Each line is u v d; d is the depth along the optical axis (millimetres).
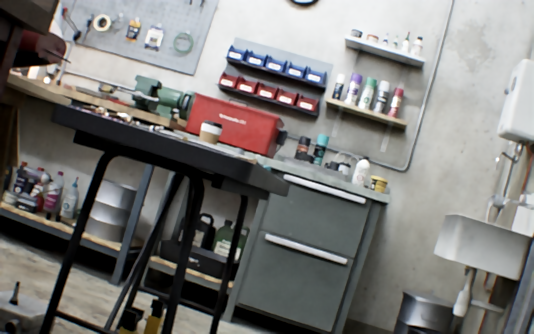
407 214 4190
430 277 4151
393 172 4214
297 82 4312
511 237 2839
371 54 4270
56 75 4504
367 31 4281
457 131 4182
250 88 4184
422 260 4163
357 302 4194
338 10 4310
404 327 3838
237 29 4377
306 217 3675
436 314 3778
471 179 4156
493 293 3338
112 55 4465
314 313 3641
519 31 4168
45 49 1627
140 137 1551
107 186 3840
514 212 3457
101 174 1694
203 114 3779
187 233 1657
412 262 4169
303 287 3655
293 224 3681
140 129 1552
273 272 3678
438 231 4162
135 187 4395
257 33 4361
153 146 1546
